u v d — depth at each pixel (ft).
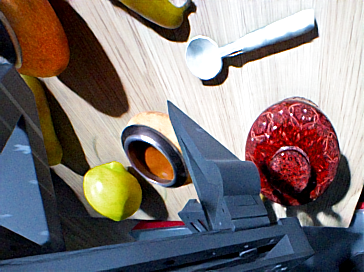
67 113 0.798
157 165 0.732
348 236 1.448
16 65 0.510
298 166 0.548
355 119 0.708
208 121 0.766
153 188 1.080
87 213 1.326
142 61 0.637
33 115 0.235
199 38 0.560
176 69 0.645
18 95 0.216
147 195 1.128
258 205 0.270
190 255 0.208
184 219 0.662
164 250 0.190
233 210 0.245
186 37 0.581
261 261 0.212
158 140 0.622
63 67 0.590
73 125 0.836
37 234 0.224
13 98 0.208
